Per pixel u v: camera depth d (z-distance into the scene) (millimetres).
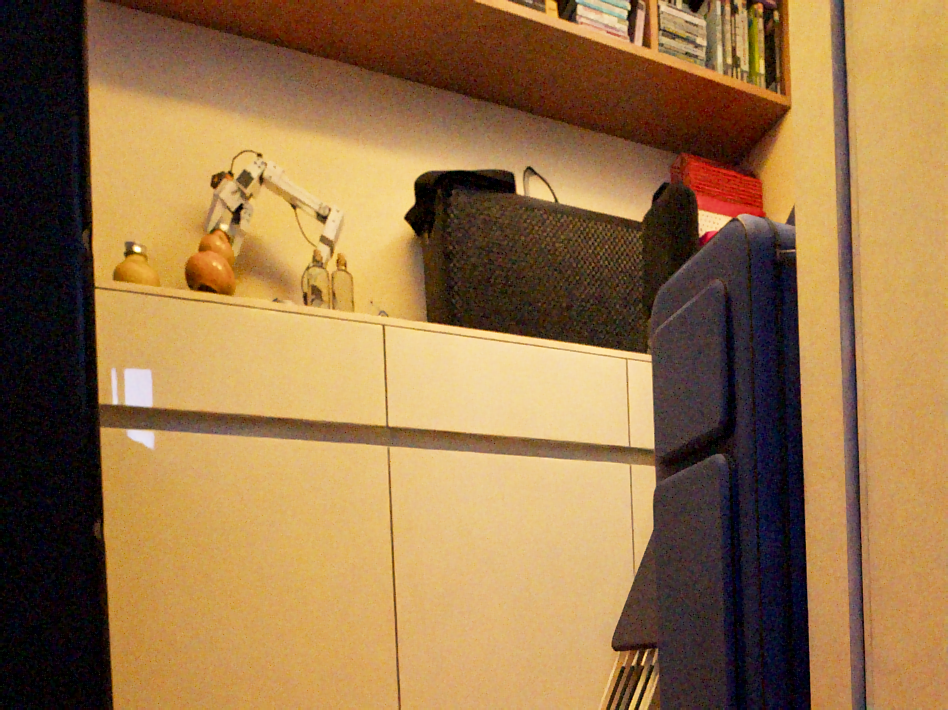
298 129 1962
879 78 1092
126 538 1461
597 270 2041
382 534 1680
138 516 1470
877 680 1154
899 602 1108
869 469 1148
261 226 1926
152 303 1475
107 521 1447
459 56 2017
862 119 1125
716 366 1276
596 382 1908
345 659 1648
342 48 1961
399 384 1693
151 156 1813
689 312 1342
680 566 1391
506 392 1804
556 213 1986
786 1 2270
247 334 1553
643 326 2110
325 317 1625
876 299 1119
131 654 1467
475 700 1778
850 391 1165
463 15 1888
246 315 1552
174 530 1498
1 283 394
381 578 1680
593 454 1950
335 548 1636
